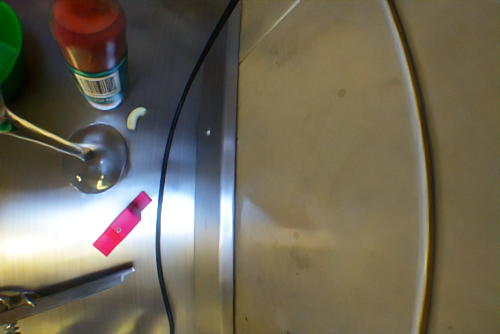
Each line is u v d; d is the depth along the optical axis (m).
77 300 0.143
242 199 0.154
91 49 0.093
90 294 0.144
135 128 0.191
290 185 0.107
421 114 0.054
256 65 0.152
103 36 0.092
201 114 0.223
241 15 0.192
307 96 0.100
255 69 0.152
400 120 0.059
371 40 0.068
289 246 0.103
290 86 0.113
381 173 0.064
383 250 0.060
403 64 0.057
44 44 0.145
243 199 0.153
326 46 0.089
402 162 0.058
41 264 0.131
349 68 0.078
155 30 0.212
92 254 0.158
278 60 0.125
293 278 0.098
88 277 0.152
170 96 0.217
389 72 0.062
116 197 0.177
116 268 0.168
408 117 0.056
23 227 0.127
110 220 0.172
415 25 0.053
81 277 0.149
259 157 0.137
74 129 0.161
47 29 0.146
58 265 0.139
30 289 0.122
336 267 0.076
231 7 0.117
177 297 0.195
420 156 0.053
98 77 0.121
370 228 0.066
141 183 0.192
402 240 0.055
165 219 0.201
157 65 0.211
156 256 0.187
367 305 0.061
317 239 0.087
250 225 0.140
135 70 0.198
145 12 0.206
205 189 0.185
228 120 0.164
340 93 0.082
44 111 0.146
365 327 0.060
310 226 0.092
